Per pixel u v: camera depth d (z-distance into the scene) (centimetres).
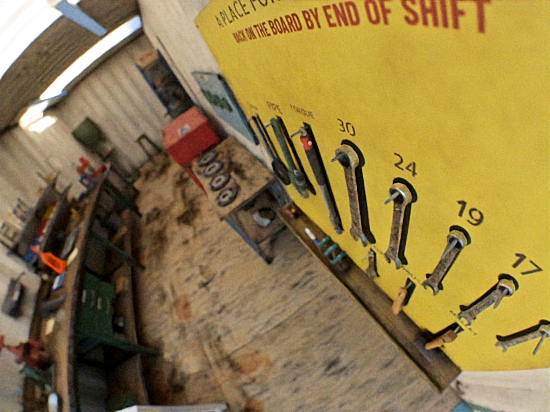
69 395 61.7
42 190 181.9
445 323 44.8
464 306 33.2
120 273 215.8
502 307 22.5
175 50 160.6
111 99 370.7
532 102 9.5
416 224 36.0
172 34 131.1
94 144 358.1
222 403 111.1
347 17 20.5
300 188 76.9
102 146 406.5
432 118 20.5
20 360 58.7
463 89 15.0
